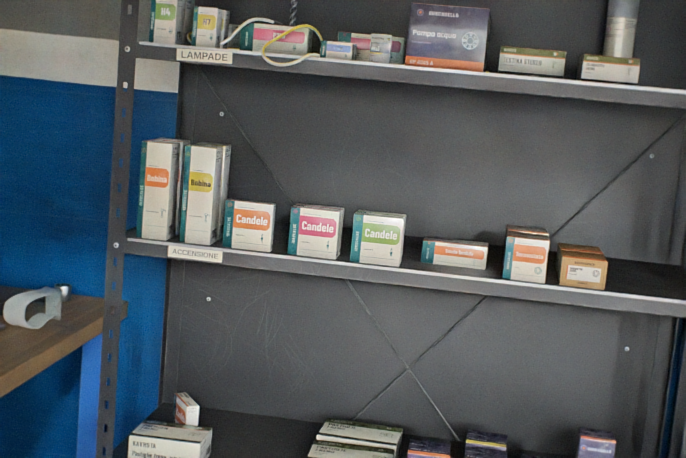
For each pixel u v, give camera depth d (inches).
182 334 105.35
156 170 86.09
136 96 103.53
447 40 81.77
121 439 108.51
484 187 99.48
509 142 98.62
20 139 105.69
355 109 100.12
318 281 102.80
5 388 78.80
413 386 102.93
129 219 105.29
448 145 99.41
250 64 83.10
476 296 100.94
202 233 86.30
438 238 88.73
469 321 101.35
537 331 100.61
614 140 97.34
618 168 97.63
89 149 104.88
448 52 81.84
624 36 92.21
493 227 99.86
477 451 88.39
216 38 84.42
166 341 105.54
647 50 95.91
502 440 91.68
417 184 100.28
